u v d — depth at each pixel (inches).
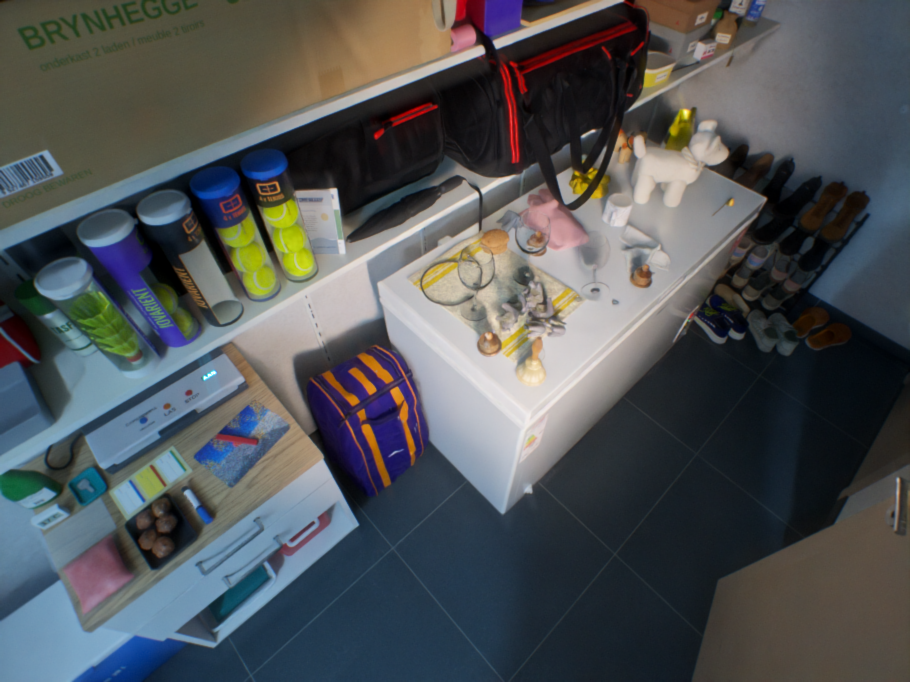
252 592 64.69
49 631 52.28
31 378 34.05
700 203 69.71
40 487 42.75
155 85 25.20
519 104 44.42
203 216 37.31
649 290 58.93
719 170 94.33
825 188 85.30
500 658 64.66
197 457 47.53
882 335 97.13
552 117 49.87
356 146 41.87
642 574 71.47
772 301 98.46
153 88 25.22
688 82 98.34
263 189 33.49
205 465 47.06
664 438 85.02
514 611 68.15
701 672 61.66
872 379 93.72
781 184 89.03
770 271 97.15
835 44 77.70
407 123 42.40
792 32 81.05
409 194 47.16
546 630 66.80
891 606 36.07
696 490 79.44
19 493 41.66
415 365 65.05
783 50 83.43
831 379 93.48
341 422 56.15
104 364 35.95
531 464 65.51
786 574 53.17
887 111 77.54
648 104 95.29
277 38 28.03
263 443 48.64
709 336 98.88
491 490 71.18
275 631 65.81
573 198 69.54
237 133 29.77
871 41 74.19
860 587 40.48
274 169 32.70
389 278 59.01
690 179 65.60
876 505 43.59
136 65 24.04
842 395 91.31
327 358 71.23
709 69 94.04
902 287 90.02
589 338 54.21
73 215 25.60
